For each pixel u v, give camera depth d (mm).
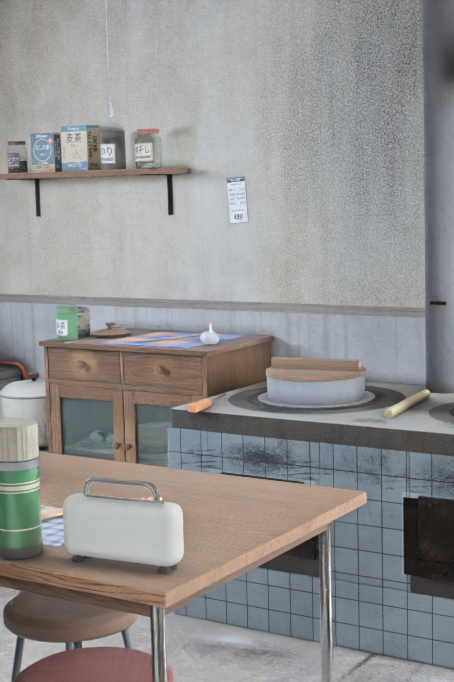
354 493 2522
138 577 2016
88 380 4293
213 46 4351
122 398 4222
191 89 4422
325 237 4204
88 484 2092
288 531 2263
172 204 4522
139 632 3710
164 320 4609
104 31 4597
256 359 4285
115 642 3633
